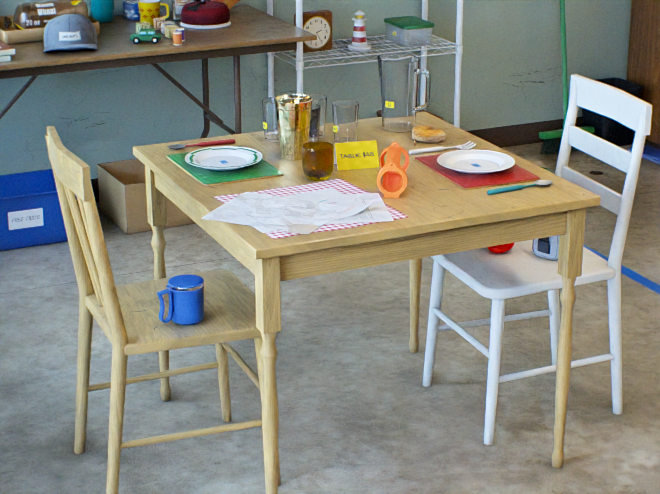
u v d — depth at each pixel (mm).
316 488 3554
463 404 4001
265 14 5549
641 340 4421
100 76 5591
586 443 3777
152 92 5705
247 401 4021
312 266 3147
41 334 4473
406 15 6082
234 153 3673
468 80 6318
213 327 3390
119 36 5149
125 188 5302
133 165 5633
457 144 3810
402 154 3720
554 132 6331
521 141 6539
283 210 3274
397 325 4539
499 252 3856
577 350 4351
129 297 3572
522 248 3909
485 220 3259
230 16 5512
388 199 3358
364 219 3215
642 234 5365
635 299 4744
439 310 3991
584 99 3919
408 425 3880
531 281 3673
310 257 3138
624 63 6653
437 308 4006
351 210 3275
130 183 5651
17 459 3696
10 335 4465
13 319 4588
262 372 3454
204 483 3578
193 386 4114
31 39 5050
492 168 3561
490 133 6453
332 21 5943
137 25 5185
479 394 4062
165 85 5719
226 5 5343
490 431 3758
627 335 4459
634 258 5118
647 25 6471
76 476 3611
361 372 4204
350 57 6033
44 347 4377
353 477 3607
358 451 3739
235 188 3442
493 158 3625
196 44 5009
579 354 4323
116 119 5676
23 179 5419
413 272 4240
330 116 6082
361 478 3602
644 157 6332
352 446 3765
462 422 3896
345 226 3171
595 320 4574
